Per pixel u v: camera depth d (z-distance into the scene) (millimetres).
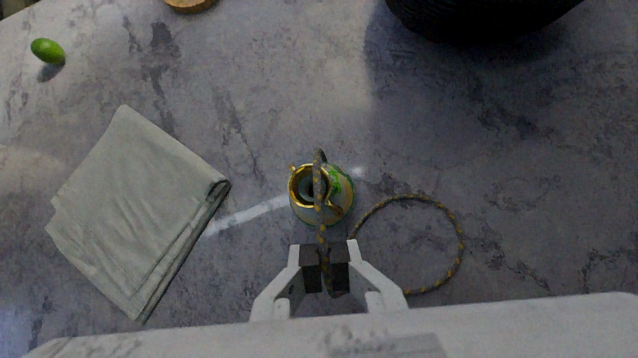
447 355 59
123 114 284
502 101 237
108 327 258
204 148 276
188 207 257
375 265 229
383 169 243
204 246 257
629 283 199
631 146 215
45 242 286
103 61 319
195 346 67
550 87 233
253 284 243
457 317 67
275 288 93
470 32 191
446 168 235
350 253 108
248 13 298
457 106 243
